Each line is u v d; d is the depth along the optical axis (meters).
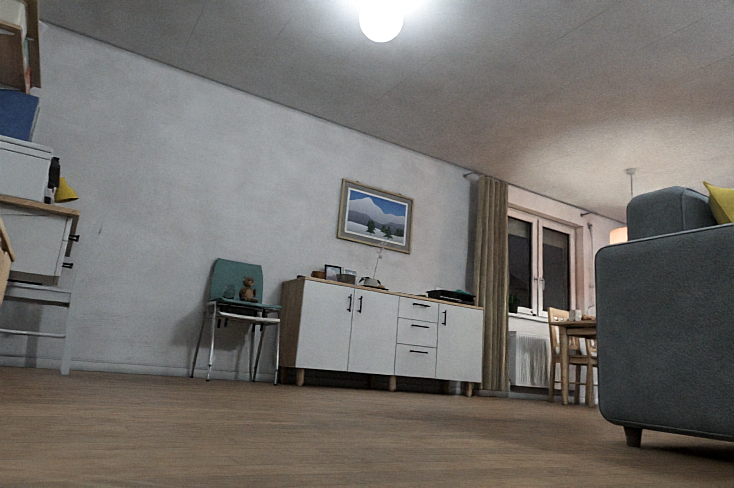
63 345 3.120
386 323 4.171
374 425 1.472
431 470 0.846
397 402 2.737
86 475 0.626
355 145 4.846
